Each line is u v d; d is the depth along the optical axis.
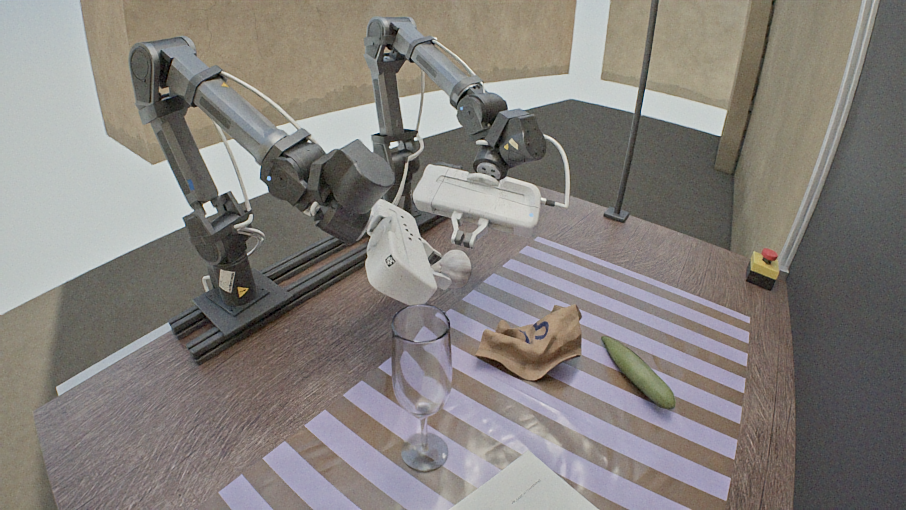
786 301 0.769
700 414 0.522
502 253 0.888
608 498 0.420
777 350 0.634
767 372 0.588
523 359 0.611
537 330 0.622
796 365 0.584
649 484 0.432
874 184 0.459
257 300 0.645
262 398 0.522
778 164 1.530
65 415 0.429
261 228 2.430
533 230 0.613
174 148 0.497
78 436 0.407
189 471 0.407
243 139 0.459
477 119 0.637
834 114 0.655
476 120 0.639
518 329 0.635
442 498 0.422
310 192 0.460
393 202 0.889
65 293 1.717
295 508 0.392
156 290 1.822
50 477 0.346
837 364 0.429
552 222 1.029
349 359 0.603
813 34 1.212
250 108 0.471
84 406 0.450
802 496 0.368
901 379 0.273
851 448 0.314
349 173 0.448
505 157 0.638
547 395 0.560
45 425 0.406
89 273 1.896
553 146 4.230
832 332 0.482
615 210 1.071
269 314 0.657
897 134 0.402
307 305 0.705
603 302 0.751
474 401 0.548
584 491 0.430
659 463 0.457
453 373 0.591
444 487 0.434
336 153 0.441
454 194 0.636
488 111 0.635
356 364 0.595
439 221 0.989
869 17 0.527
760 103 2.895
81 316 1.583
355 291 0.748
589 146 4.357
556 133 4.744
